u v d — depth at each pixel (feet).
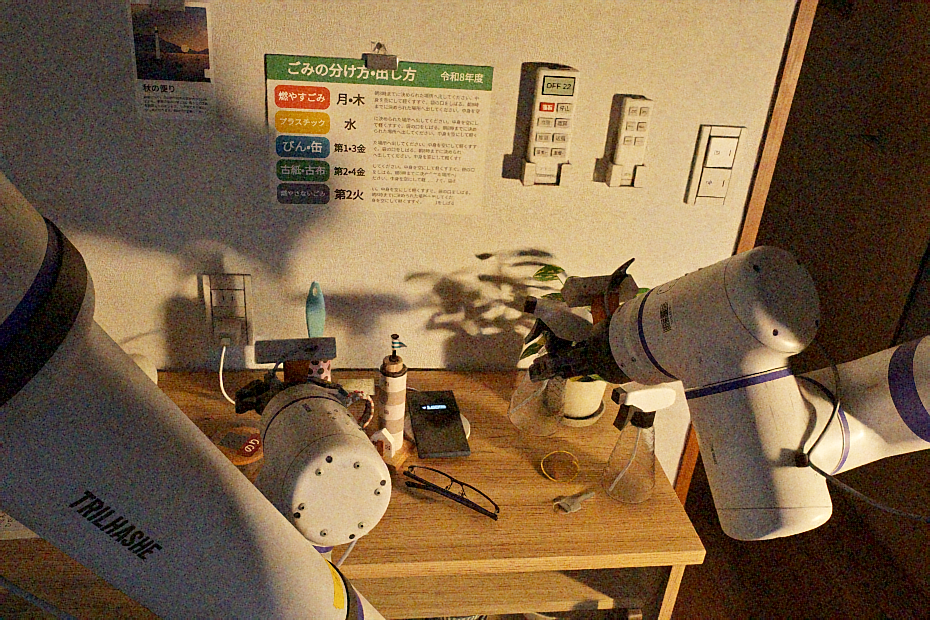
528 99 3.797
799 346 2.294
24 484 1.252
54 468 1.256
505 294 4.277
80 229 3.808
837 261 8.260
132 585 1.519
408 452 3.711
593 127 3.904
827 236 9.121
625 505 3.554
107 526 1.373
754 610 6.845
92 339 1.296
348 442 2.374
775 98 3.937
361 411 4.007
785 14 3.764
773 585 7.115
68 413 1.237
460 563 3.191
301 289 4.107
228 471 1.621
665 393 3.397
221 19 3.454
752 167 4.116
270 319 4.165
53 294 1.143
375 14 3.528
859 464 2.533
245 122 3.674
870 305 7.768
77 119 3.570
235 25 3.473
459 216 4.032
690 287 2.450
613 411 4.188
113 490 1.342
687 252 4.302
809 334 2.315
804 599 6.998
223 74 3.562
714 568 7.241
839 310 8.234
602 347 2.840
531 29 3.646
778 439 2.315
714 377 2.381
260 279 4.051
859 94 8.565
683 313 2.442
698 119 3.955
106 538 1.392
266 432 2.694
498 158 3.915
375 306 4.209
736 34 3.779
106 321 4.049
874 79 8.321
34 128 3.563
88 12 3.372
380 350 4.339
